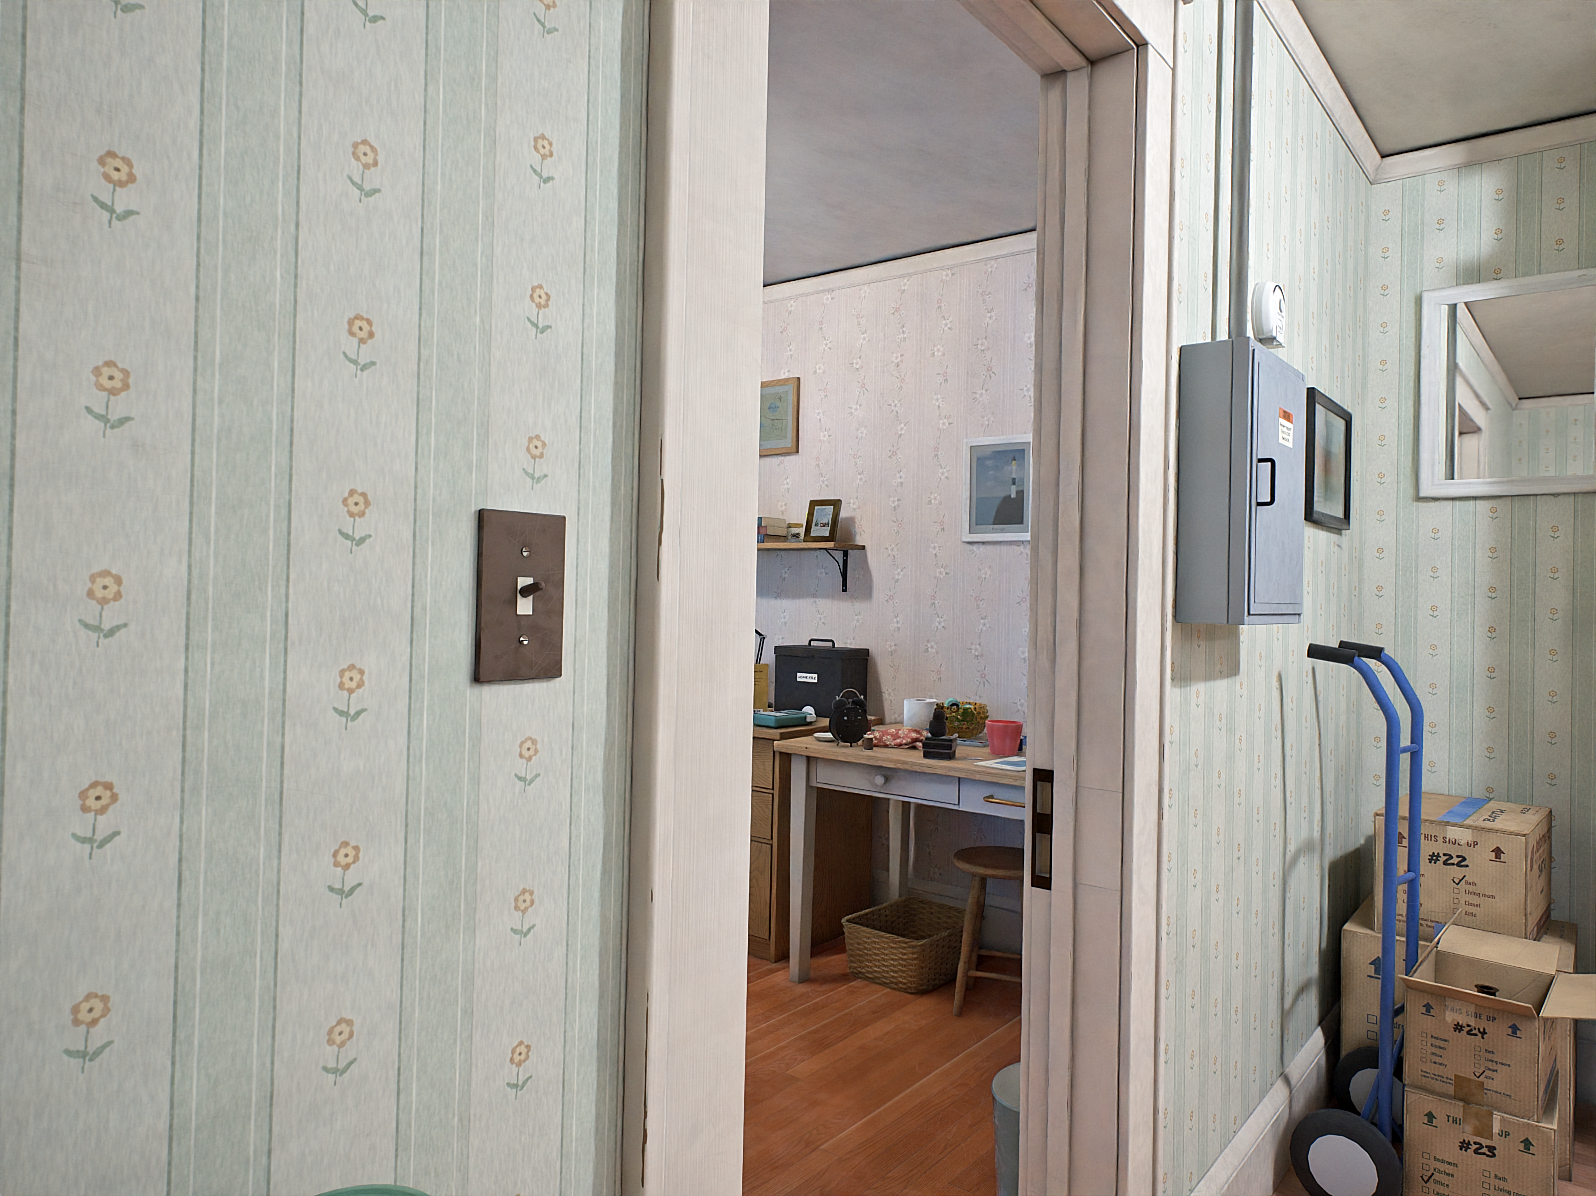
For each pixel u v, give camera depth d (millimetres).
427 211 670
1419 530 2896
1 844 499
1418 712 2350
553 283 748
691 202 830
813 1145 2337
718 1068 864
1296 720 2401
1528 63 2453
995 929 3622
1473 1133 2023
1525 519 2751
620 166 796
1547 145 2735
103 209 529
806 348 4210
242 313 582
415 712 666
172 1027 558
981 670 3700
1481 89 2579
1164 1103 1743
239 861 584
